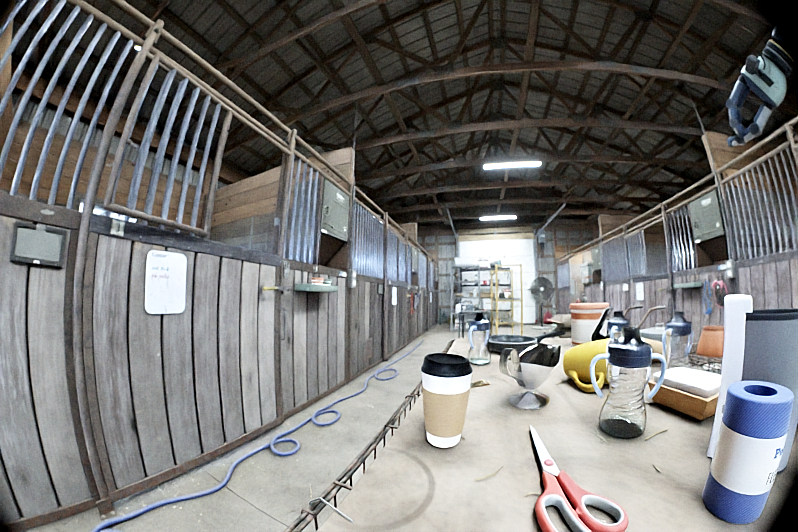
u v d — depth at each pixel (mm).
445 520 156
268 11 2473
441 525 151
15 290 332
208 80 3045
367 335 3353
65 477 363
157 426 811
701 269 1813
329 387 2409
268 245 3413
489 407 379
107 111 2198
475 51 4076
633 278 3435
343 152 3112
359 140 5929
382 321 3903
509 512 154
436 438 271
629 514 105
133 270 798
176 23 1965
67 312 533
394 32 3390
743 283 1139
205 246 1171
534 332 6340
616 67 1923
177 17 1910
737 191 1257
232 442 1208
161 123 3250
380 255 3908
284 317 1710
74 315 539
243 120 1370
